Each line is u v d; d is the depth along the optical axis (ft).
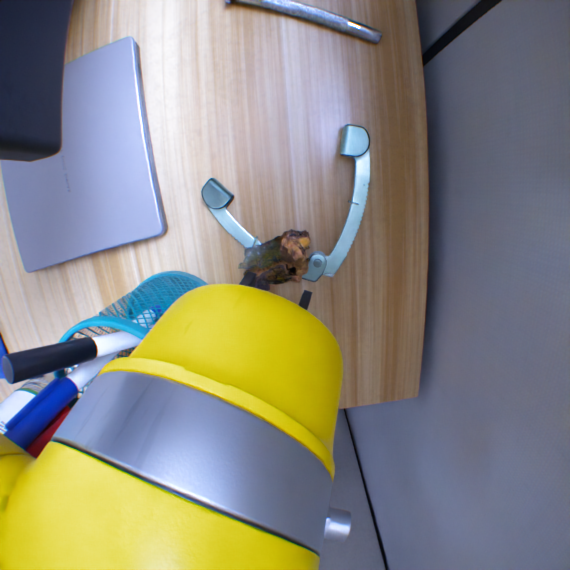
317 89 0.573
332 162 0.632
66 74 0.444
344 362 0.807
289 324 0.316
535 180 0.383
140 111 0.509
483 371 0.592
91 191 0.550
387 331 0.788
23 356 0.278
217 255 0.678
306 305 0.422
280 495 0.166
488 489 0.557
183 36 0.495
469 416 0.654
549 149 0.339
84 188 0.545
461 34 0.454
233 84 0.551
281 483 0.171
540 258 0.401
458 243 0.654
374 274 0.731
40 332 0.690
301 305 0.419
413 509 1.067
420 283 0.750
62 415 0.386
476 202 0.557
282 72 0.552
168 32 0.486
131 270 0.666
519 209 0.433
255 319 0.302
